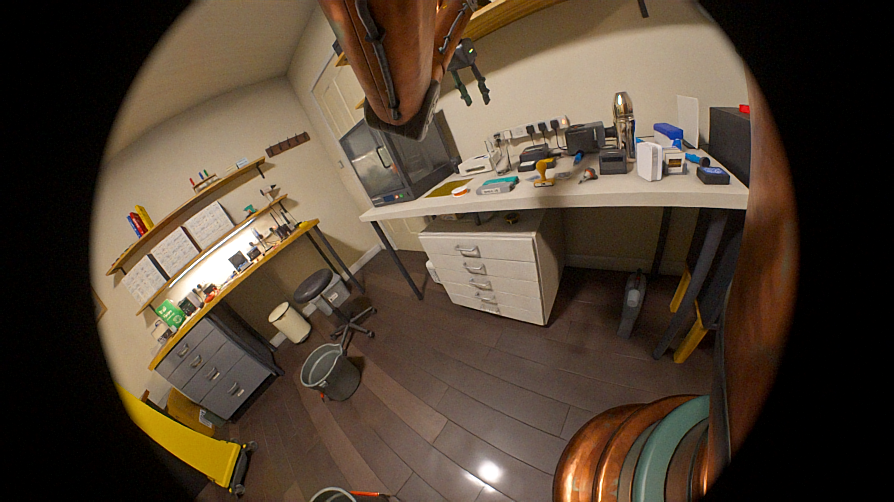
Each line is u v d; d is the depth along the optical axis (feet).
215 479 1.575
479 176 3.024
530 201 1.831
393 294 5.902
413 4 0.278
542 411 2.274
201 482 1.692
